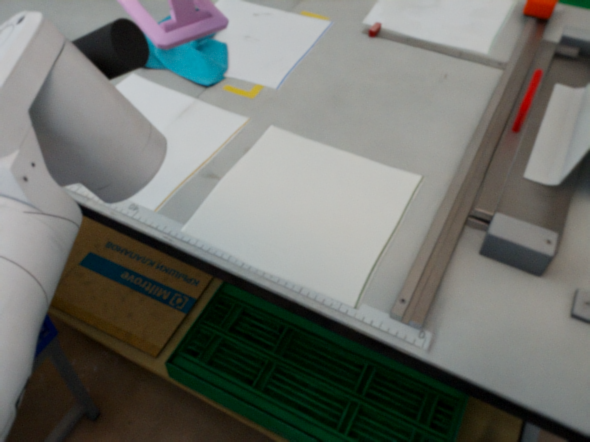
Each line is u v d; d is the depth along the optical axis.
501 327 0.612
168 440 1.365
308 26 1.055
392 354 0.609
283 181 0.766
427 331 0.608
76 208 0.302
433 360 0.585
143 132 0.362
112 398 1.439
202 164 0.794
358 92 0.911
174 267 1.432
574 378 0.571
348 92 0.911
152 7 1.111
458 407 1.113
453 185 0.746
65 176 0.362
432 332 0.608
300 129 0.847
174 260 1.448
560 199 0.727
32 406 1.426
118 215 0.728
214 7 0.502
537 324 0.614
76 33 1.044
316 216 0.722
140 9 0.491
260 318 1.267
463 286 0.649
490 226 0.658
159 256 1.457
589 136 0.702
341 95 0.906
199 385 1.165
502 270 0.664
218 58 0.979
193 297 1.369
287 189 0.756
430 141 0.826
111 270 1.427
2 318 0.244
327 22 1.064
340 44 1.012
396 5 1.109
